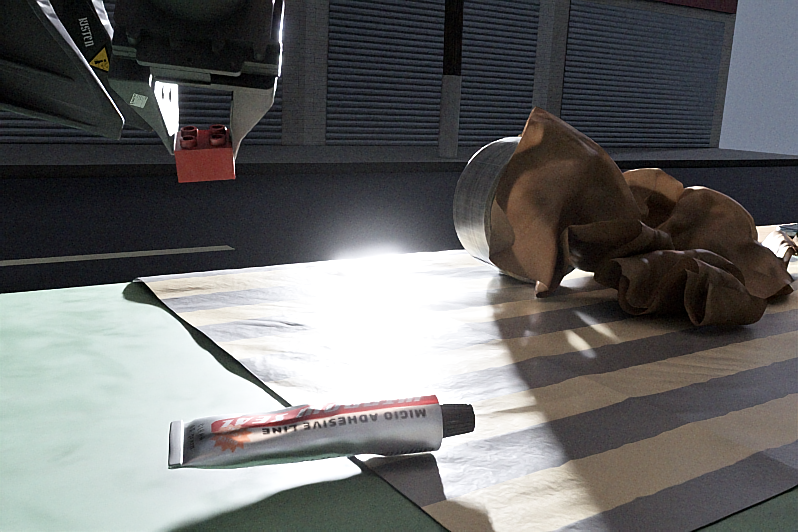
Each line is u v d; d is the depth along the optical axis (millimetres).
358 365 397
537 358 418
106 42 461
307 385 367
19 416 320
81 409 330
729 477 296
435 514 259
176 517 251
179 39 374
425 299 526
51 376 365
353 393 360
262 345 418
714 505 274
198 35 377
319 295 530
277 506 261
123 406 335
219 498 264
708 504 275
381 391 364
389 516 258
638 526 258
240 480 277
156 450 297
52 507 254
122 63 391
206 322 456
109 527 244
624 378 397
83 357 392
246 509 258
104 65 464
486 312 504
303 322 462
